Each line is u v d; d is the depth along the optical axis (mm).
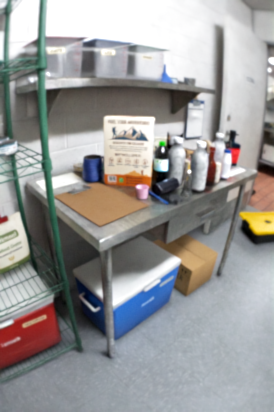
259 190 3424
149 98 1440
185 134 1816
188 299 1653
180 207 942
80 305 1602
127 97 1336
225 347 1288
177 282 1704
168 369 1191
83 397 1034
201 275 1676
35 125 1075
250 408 905
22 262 1035
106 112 1298
